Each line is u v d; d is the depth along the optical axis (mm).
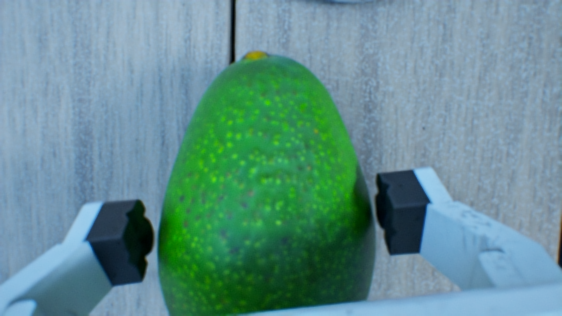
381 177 105
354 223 104
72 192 170
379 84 152
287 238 94
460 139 151
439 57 149
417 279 158
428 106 151
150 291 170
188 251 97
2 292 83
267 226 93
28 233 174
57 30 164
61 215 172
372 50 151
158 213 167
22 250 175
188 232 98
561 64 145
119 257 99
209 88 117
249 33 156
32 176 171
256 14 155
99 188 168
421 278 158
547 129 147
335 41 153
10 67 168
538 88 146
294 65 116
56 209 171
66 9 163
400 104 152
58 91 166
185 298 99
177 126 162
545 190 150
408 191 99
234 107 105
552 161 148
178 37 159
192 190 100
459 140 151
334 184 102
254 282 93
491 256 79
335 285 99
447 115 151
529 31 145
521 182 150
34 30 165
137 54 161
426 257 103
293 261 94
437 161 153
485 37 147
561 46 144
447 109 150
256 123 101
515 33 145
